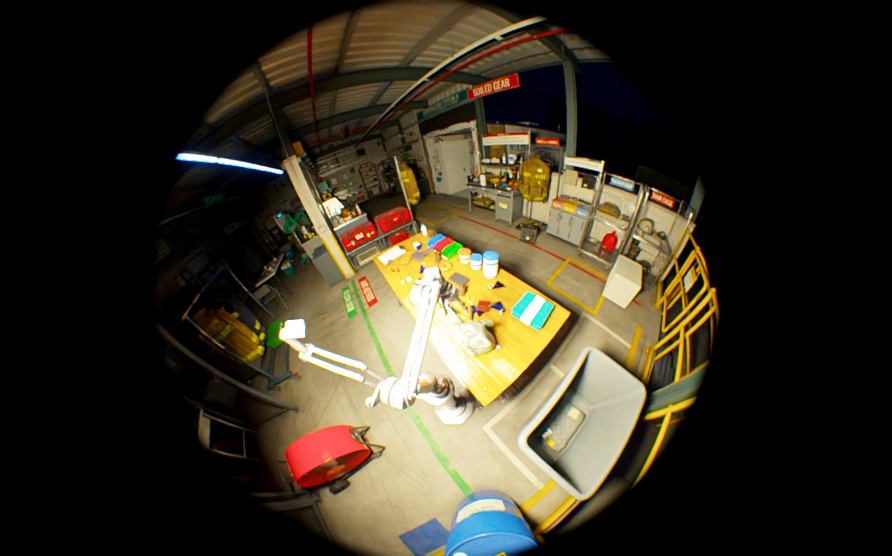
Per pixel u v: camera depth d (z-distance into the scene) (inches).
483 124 127.27
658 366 35.74
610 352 48.00
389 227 128.24
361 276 124.59
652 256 61.19
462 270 55.30
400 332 81.38
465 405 48.81
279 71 27.52
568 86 49.02
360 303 102.35
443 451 40.65
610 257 79.73
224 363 46.83
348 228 129.31
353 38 28.74
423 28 32.00
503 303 42.45
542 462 18.08
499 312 40.73
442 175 230.89
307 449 23.75
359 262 130.87
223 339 37.79
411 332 80.30
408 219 134.05
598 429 23.65
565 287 79.61
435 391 23.41
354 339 82.45
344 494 27.99
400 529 19.05
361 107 134.71
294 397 58.98
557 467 23.52
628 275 54.46
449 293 23.57
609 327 55.69
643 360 38.12
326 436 29.20
